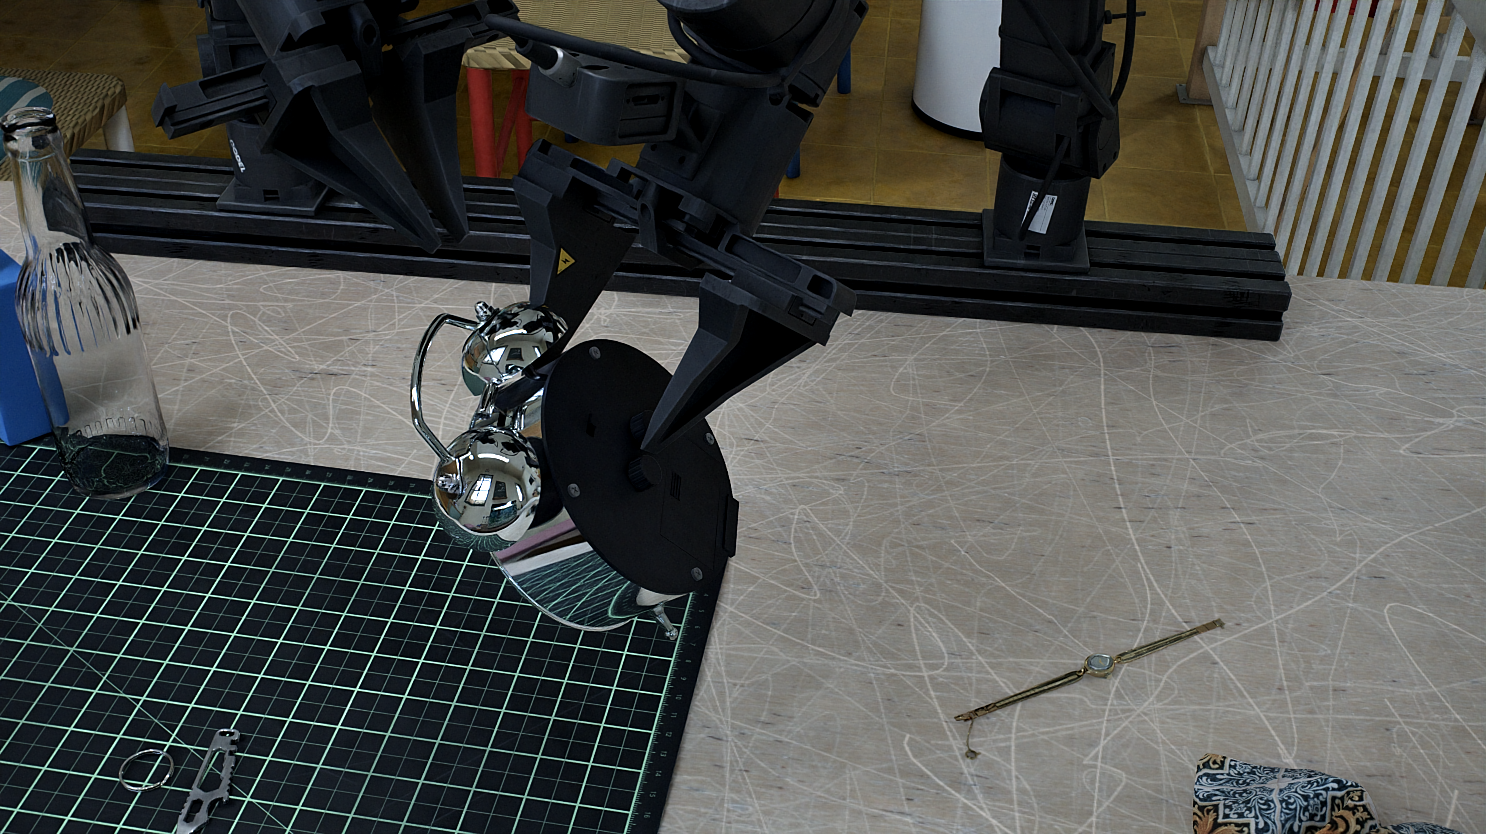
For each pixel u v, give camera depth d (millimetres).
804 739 794
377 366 1039
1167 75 3196
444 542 900
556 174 681
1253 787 763
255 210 1113
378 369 1037
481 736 787
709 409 660
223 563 882
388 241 1111
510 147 2880
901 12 3417
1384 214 2764
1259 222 2498
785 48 625
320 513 918
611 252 714
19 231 1163
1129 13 837
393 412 1000
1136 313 1085
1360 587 893
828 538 915
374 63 660
